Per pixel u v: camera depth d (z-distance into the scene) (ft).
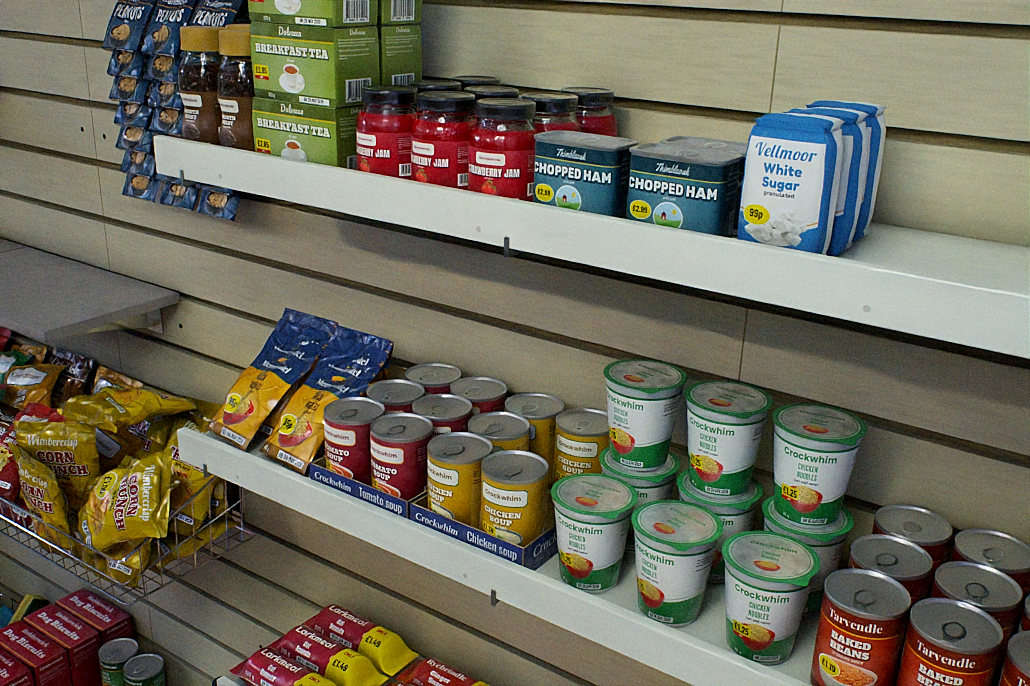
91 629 6.799
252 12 3.684
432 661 4.978
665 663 3.321
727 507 3.527
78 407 5.260
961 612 2.965
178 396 5.606
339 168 3.589
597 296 4.078
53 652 6.564
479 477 3.782
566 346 4.236
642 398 3.596
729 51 3.490
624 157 3.043
